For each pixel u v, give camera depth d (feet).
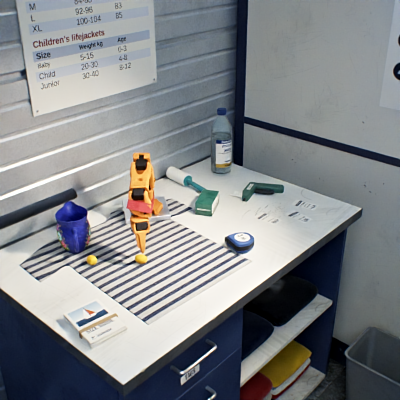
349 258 7.176
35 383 5.243
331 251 6.593
